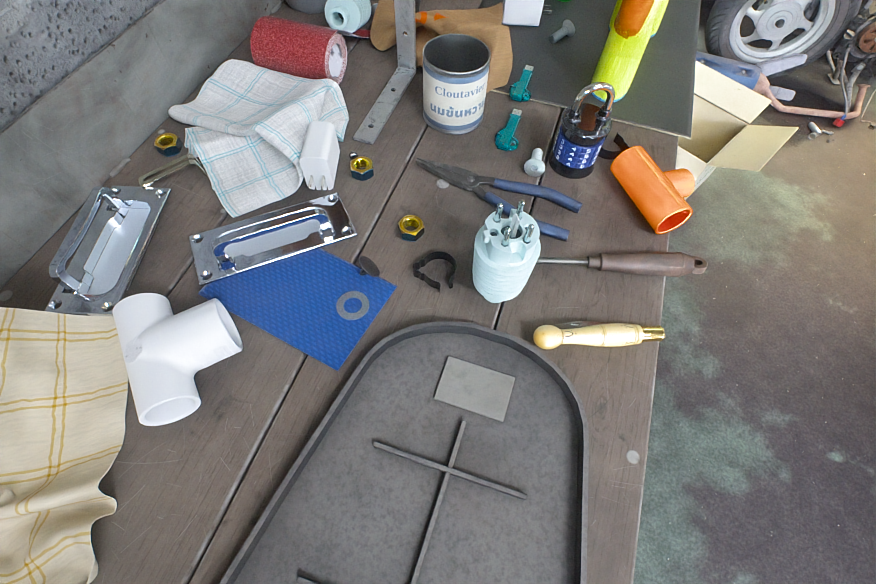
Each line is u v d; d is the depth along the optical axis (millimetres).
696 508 1076
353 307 415
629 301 432
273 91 540
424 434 358
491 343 399
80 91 428
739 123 1448
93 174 466
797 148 1723
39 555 298
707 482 1106
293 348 396
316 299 418
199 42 545
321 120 526
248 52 604
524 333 411
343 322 407
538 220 462
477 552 319
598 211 486
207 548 320
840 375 1260
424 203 483
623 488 348
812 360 1280
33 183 413
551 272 445
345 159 511
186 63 536
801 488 1106
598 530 333
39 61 397
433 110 517
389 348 394
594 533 332
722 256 1451
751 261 1446
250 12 612
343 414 364
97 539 319
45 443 346
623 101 575
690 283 1395
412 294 427
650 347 409
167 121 533
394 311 418
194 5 522
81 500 315
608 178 511
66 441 349
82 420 357
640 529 1049
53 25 399
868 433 1180
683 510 1072
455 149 525
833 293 1396
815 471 1127
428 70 480
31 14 380
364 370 376
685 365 1258
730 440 1159
